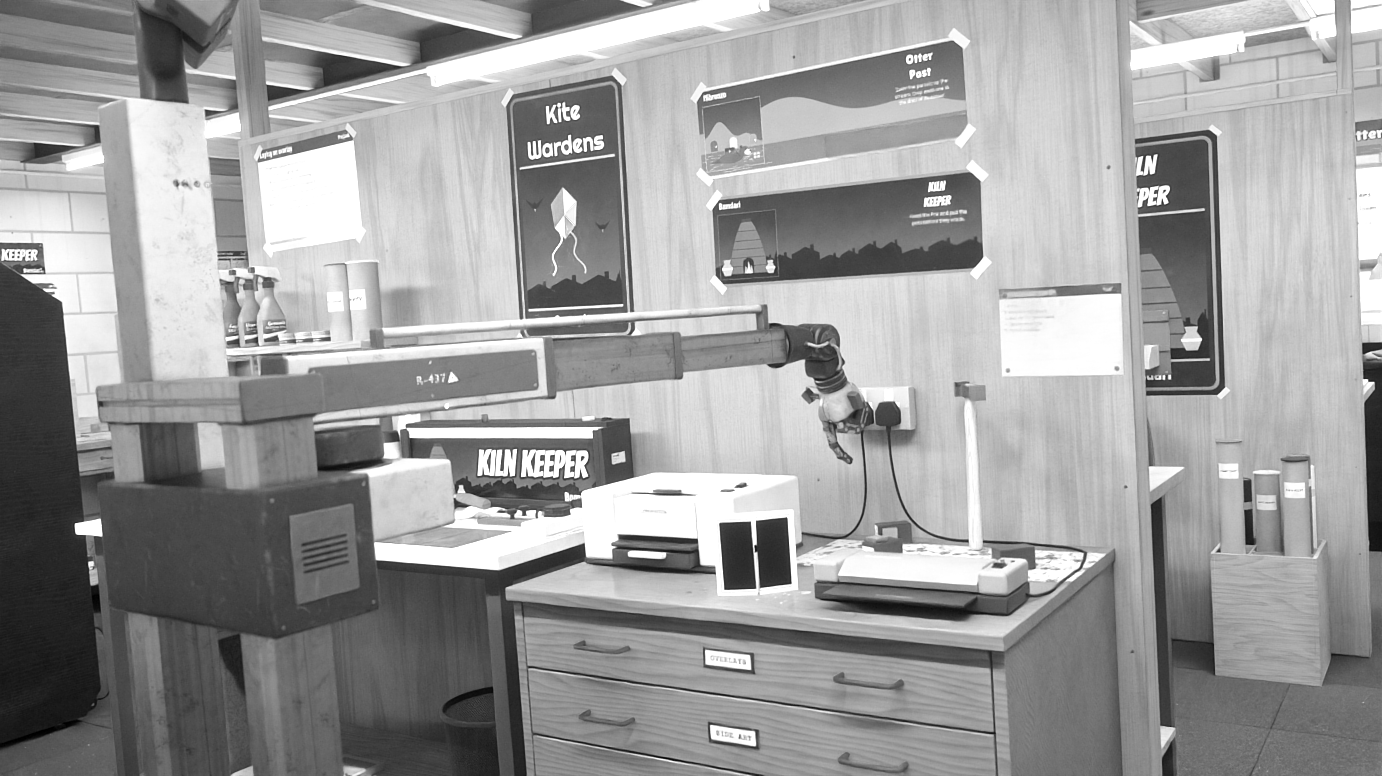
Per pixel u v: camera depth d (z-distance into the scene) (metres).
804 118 2.491
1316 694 3.759
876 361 2.451
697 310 2.015
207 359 1.613
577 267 2.862
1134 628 2.210
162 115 1.567
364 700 3.438
